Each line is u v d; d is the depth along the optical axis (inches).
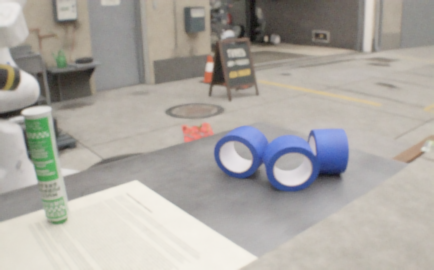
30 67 171.68
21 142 43.01
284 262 19.57
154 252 24.27
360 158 38.51
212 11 775.74
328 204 29.75
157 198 31.43
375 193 26.49
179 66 253.77
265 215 28.52
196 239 25.67
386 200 25.42
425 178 28.39
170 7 237.30
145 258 23.65
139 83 248.75
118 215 28.81
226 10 741.29
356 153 39.86
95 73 227.26
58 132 138.94
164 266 22.87
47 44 194.89
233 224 27.43
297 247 20.81
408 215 23.35
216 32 321.67
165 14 236.45
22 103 41.60
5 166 41.85
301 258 19.83
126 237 25.94
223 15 713.36
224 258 23.58
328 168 33.41
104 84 233.03
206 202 30.68
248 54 203.89
